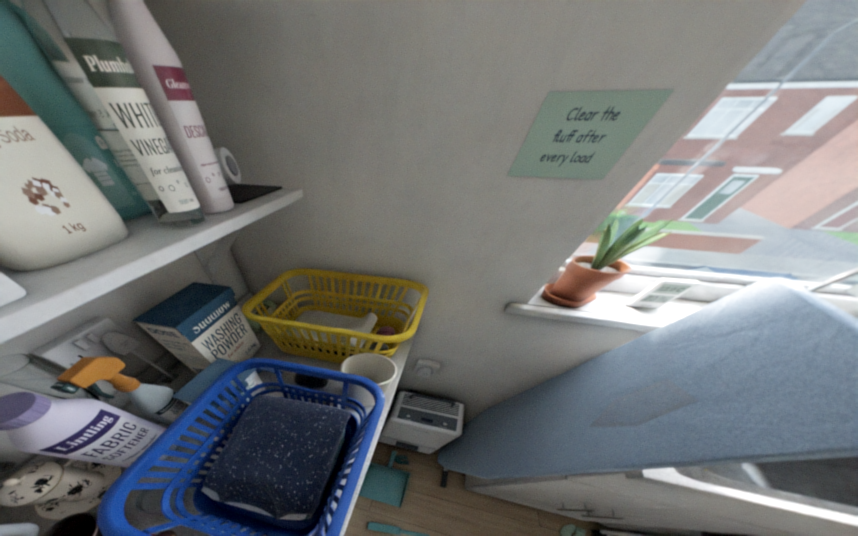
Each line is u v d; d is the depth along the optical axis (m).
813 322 0.322
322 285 0.752
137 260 0.265
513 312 0.627
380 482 1.268
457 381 1.023
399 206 0.505
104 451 0.379
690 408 0.399
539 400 0.733
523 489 0.904
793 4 0.249
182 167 0.323
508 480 0.920
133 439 0.411
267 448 0.395
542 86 0.331
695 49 0.282
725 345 0.393
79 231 0.260
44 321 0.215
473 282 0.610
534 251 0.512
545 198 0.433
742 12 0.258
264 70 0.387
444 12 0.303
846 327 0.297
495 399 1.069
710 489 0.471
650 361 0.489
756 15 0.258
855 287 0.315
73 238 0.257
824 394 0.290
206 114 0.455
